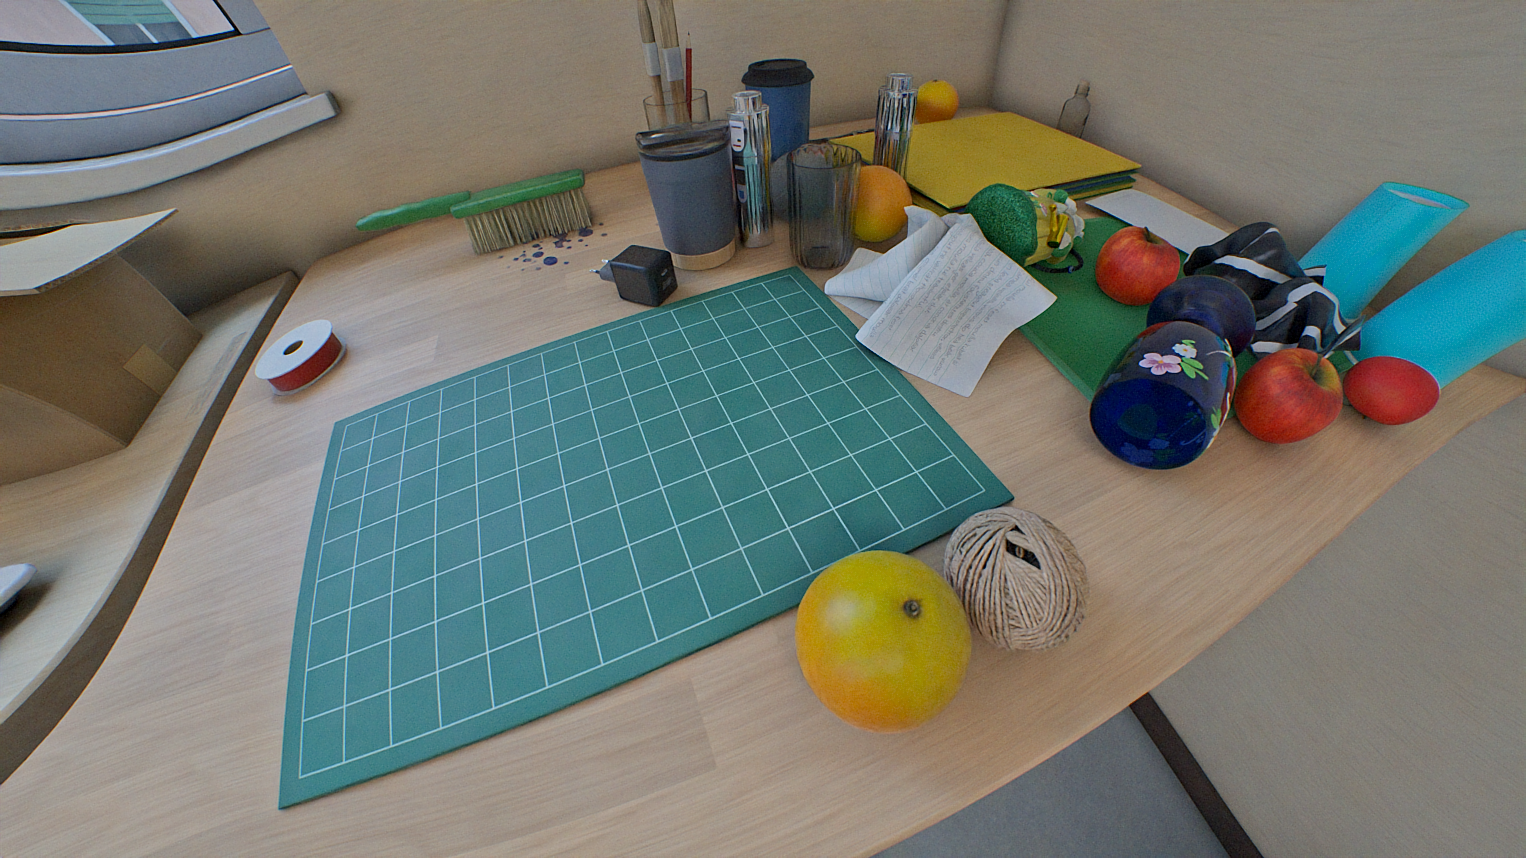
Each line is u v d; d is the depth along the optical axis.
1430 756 0.428
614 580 0.253
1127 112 0.580
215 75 0.461
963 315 0.333
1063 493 0.273
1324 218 0.407
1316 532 0.239
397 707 0.212
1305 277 0.323
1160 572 0.236
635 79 0.604
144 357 0.402
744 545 0.263
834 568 0.195
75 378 0.334
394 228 0.618
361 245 0.595
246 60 0.466
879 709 0.161
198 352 0.467
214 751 0.194
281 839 0.171
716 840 0.178
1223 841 0.719
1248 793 0.666
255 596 0.255
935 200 0.473
